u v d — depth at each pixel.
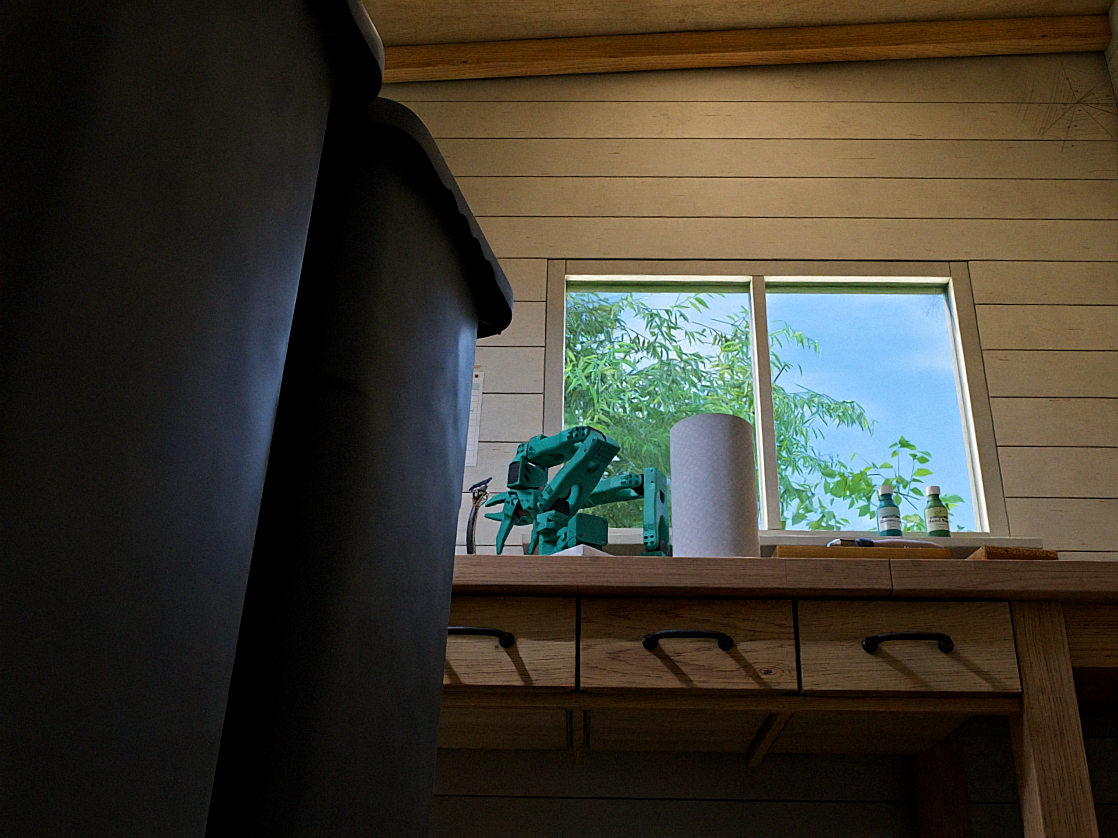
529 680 1.550
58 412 0.442
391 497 0.743
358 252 0.756
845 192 2.599
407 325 0.790
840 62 2.761
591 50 2.727
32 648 0.418
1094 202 2.572
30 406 0.430
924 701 1.544
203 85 0.552
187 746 0.508
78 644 0.439
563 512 1.781
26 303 0.435
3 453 0.416
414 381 0.791
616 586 1.572
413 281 0.805
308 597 0.666
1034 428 2.341
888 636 1.520
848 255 2.528
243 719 0.640
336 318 0.733
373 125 0.797
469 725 1.796
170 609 0.498
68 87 0.472
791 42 2.723
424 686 0.773
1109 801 2.031
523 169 2.649
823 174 2.622
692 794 2.056
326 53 0.698
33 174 0.451
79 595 0.442
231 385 0.560
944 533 2.190
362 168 0.781
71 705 0.433
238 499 0.565
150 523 0.487
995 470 2.308
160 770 0.485
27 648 0.415
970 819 1.942
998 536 2.250
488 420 2.381
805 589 1.564
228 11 0.578
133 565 0.474
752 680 1.542
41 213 0.449
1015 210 2.568
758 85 2.737
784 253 2.534
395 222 0.791
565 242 2.561
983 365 2.410
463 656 1.566
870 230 2.554
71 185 0.463
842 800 2.045
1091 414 2.351
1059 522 2.254
